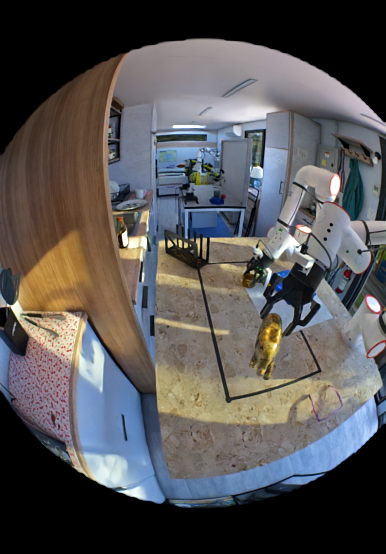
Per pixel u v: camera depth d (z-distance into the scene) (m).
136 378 0.944
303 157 1.548
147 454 0.672
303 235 1.012
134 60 0.291
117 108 1.011
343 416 0.346
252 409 0.464
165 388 0.523
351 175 1.056
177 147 5.204
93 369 0.540
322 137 1.350
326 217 0.331
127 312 0.608
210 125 4.057
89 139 0.274
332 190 0.652
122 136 1.415
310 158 1.555
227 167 2.599
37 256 0.405
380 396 0.699
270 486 0.366
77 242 0.424
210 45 0.203
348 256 0.344
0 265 0.348
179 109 2.091
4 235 0.305
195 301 0.845
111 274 0.508
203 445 0.362
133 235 1.011
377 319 0.443
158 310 0.793
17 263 0.386
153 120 1.458
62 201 0.346
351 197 1.150
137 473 0.368
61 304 0.532
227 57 0.381
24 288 0.449
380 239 0.361
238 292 0.899
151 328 1.026
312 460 0.504
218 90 1.153
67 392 0.318
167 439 0.371
